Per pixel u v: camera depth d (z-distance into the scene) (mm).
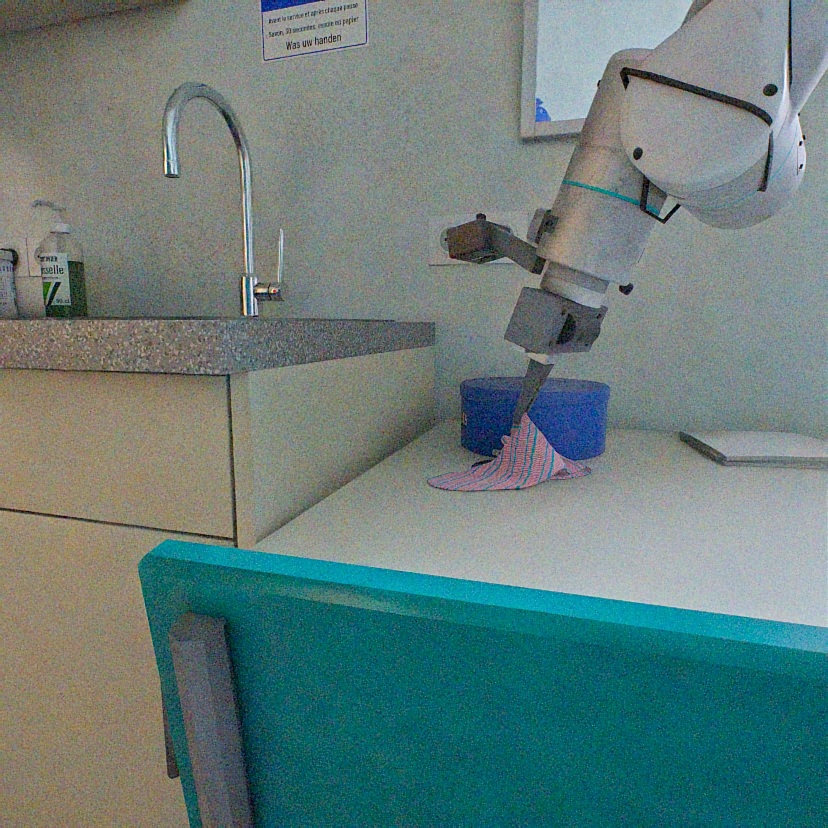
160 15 1082
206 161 1099
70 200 1206
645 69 374
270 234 1082
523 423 628
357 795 196
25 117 1209
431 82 956
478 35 923
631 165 501
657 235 890
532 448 608
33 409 533
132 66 1116
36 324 466
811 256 835
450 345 1012
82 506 533
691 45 356
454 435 867
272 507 504
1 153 1241
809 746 144
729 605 345
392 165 995
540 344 543
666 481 617
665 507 530
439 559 412
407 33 955
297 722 195
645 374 925
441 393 1030
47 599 565
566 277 558
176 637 182
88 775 585
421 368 933
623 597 355
